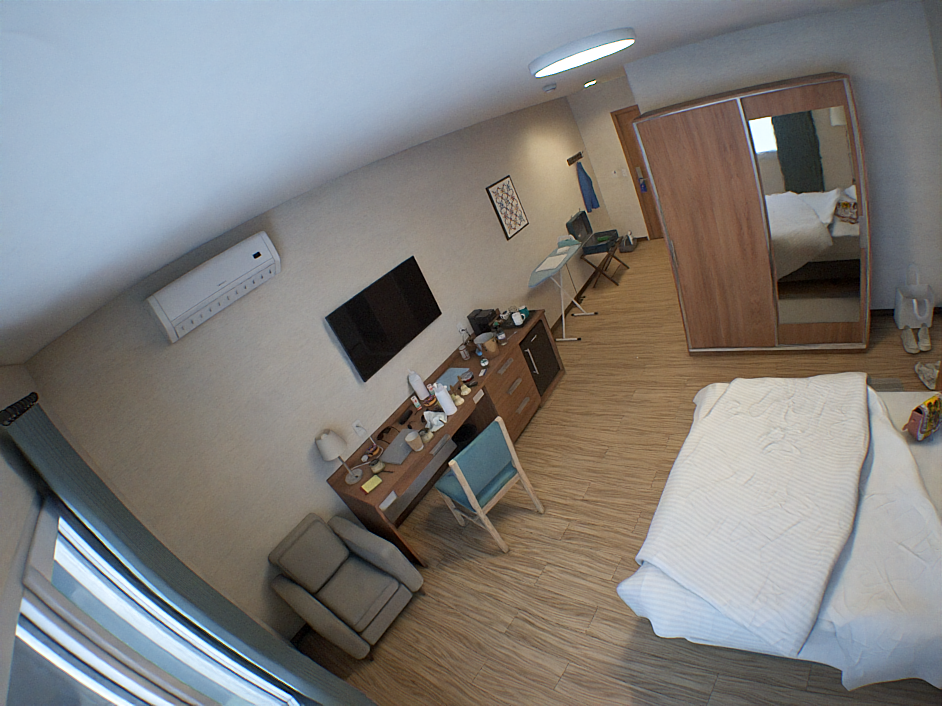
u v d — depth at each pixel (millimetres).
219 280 2174
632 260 5981
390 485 2638
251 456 2483
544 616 2164
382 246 3285
